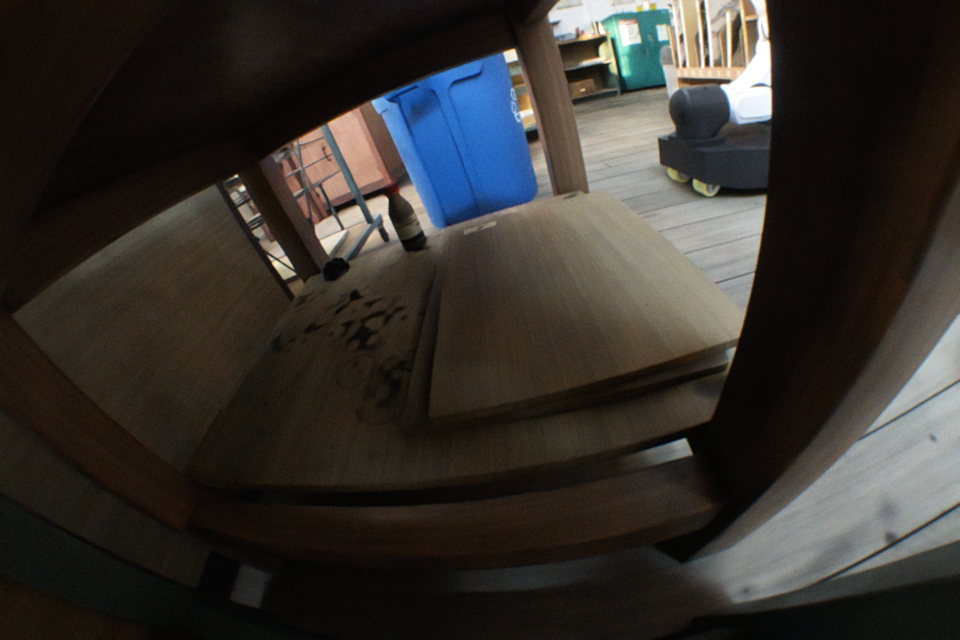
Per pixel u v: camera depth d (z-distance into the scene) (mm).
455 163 1110
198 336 509
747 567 234
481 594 328
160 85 187
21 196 68
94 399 290
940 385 216
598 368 250
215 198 601
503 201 1217
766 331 118
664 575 273
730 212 780
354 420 327
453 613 315
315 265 748
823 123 58
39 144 56
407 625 313
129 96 165
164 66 165
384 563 244
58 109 51
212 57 204
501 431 263
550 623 276
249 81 319
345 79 510
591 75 4025
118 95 152
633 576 287
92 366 298
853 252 61
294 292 1026
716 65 1228
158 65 157
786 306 101
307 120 554
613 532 183
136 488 241
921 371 247
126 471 237
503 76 1017
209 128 402
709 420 200
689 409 213
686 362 231
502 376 280
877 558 155
